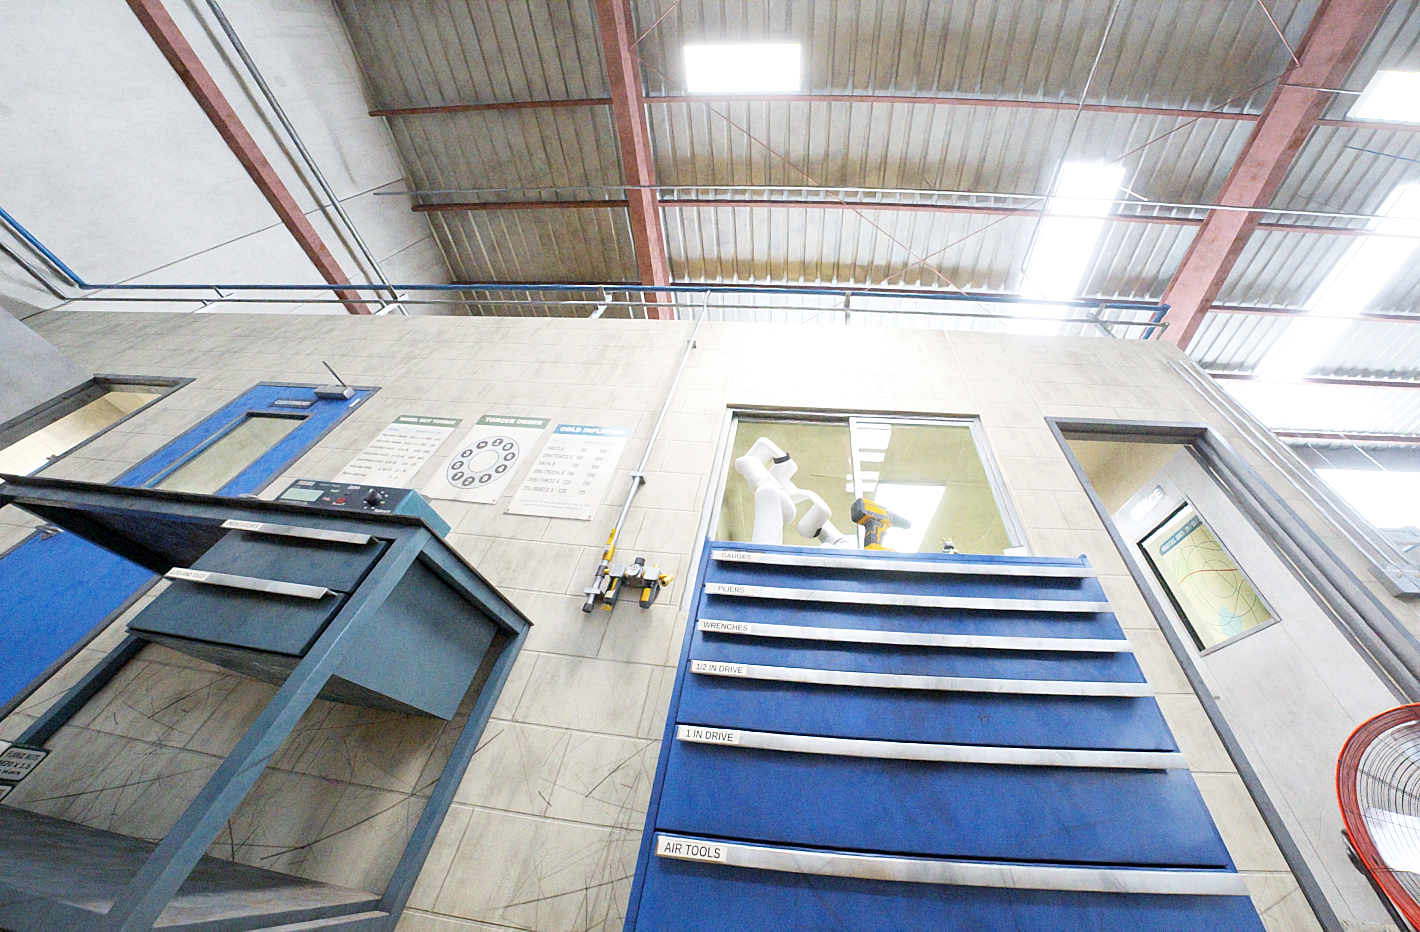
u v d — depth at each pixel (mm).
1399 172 5719
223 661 879
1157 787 675
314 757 1115
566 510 1783
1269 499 1795
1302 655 1576
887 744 713
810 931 565
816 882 604
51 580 1477
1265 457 1947
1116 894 582
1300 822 1507
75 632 1335
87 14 3409
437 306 7717
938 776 701
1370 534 1633
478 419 2222
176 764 1083
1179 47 5156
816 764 718
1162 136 5569
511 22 5533
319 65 5386
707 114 6135
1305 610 1584
